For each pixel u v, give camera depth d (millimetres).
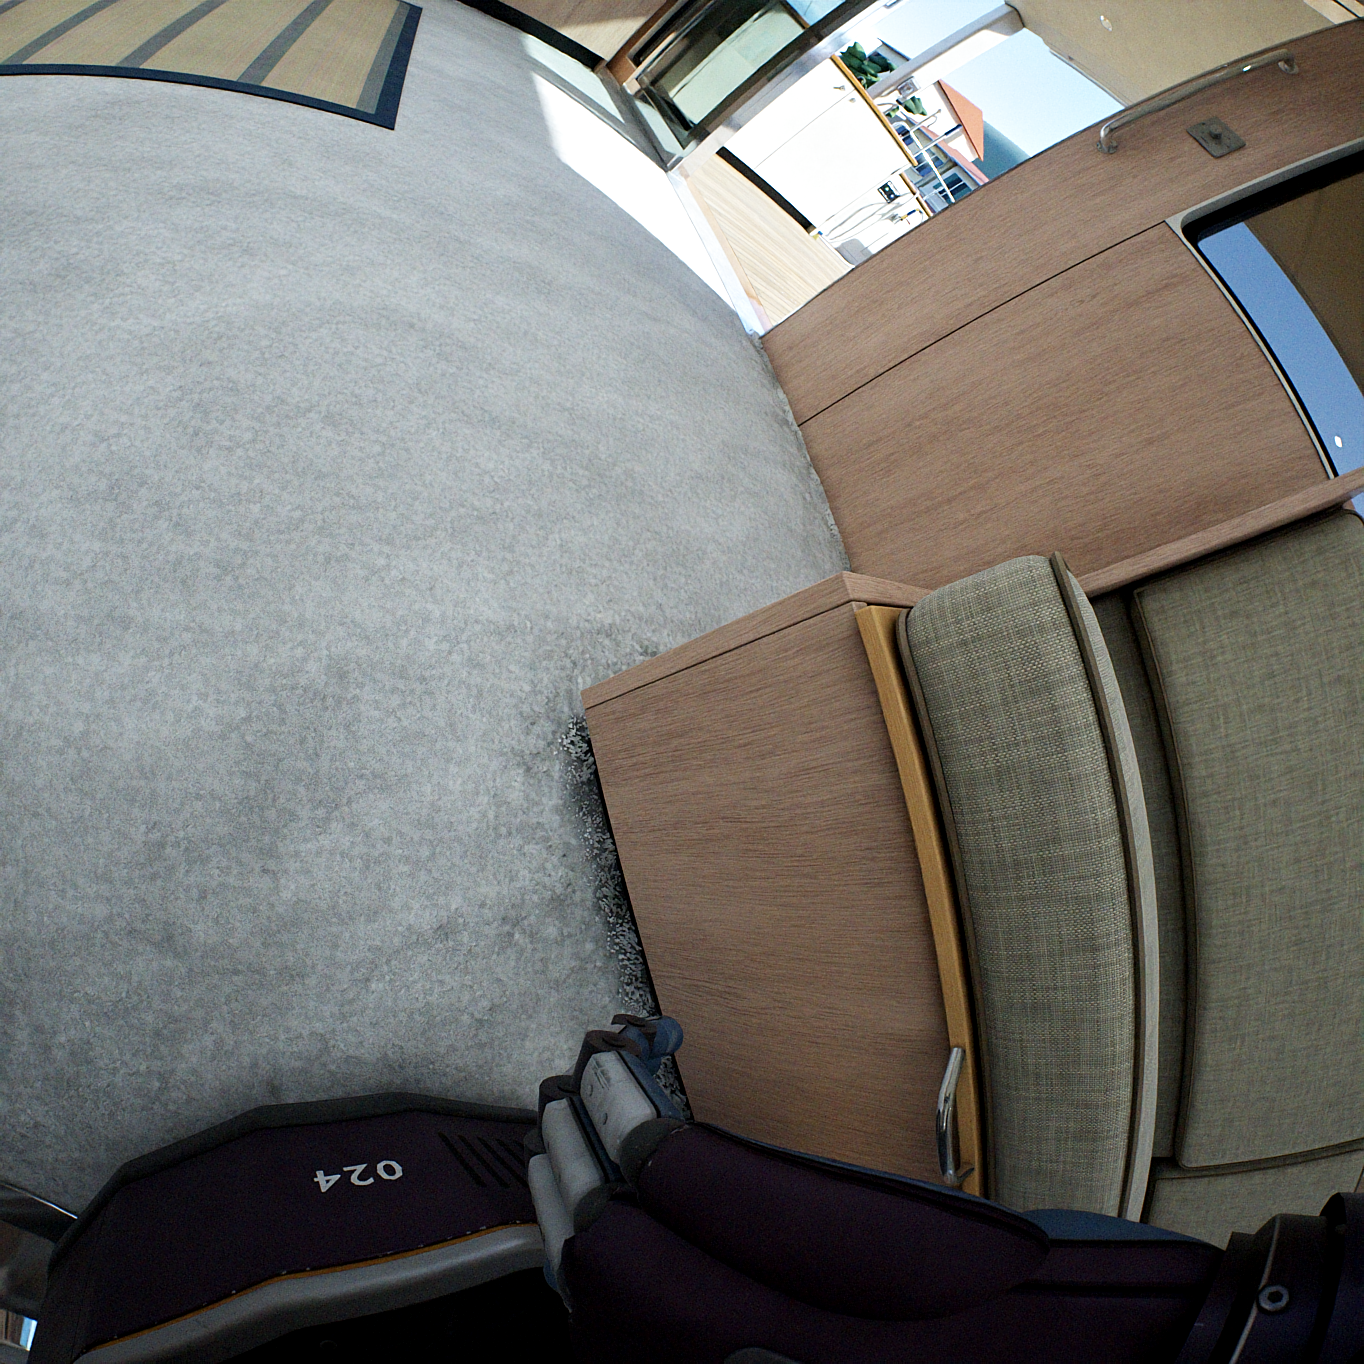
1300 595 361
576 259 783
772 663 313
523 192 748
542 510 574
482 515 517
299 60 432
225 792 295
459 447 519
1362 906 267
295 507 383
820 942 294
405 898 364
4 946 143
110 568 262
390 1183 159
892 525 1013
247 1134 168
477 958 385
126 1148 145
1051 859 189
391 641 419
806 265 2087
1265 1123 285
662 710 385
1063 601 190
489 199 676
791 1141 309
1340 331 770
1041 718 194
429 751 416
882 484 1019
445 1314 96
